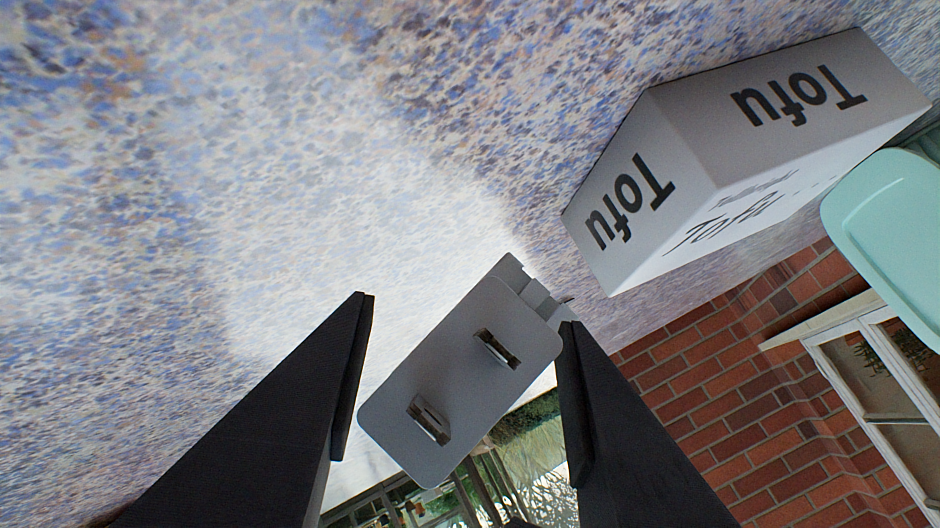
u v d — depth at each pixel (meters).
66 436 0.241
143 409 0.254
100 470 0.297
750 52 0.230
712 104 0.217
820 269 1.609
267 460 0.080
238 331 0.231
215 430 0.083
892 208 0.552
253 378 0.285
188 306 0.196
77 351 0.187
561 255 0.351
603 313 0.610
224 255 0.179
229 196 0.156
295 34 0.120
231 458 0.080
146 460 0.318
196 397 0.272
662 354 2.609
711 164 0.203
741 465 2.438
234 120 0.133
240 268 0.190
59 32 0.098
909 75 0.368
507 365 0.097
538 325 0.113
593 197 0.261
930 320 0.599
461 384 0.111
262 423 0.086
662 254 0.246
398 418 0.110
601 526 0.087
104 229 0.144
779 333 2.179
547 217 0.283
